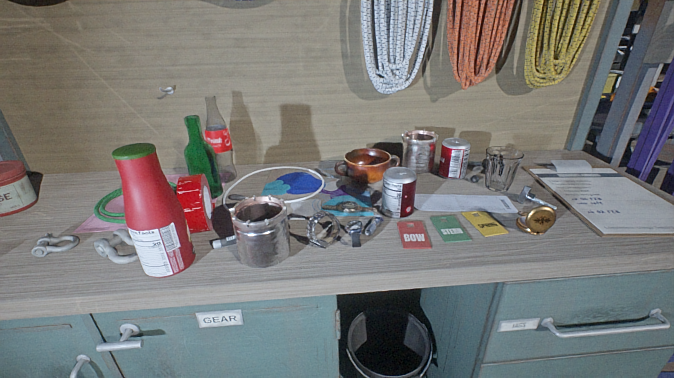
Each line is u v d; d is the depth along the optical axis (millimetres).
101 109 829
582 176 821
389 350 1119
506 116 933
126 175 457
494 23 753
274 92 847
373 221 636
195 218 580
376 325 1084
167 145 886
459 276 546
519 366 716
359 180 785
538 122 950
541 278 566
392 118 906
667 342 724
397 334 1085
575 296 628
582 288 619
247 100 850
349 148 935
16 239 629
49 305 499
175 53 786
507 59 860
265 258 522
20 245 612
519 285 601
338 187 798
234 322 576
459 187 790
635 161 896
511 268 548
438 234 623
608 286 623
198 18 757
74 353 580
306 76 836
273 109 867
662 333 707
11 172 689
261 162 932
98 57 775
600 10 825
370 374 896
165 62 793
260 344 611
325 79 843
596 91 903
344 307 1225
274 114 873
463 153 790
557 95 918
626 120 930
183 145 889
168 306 520
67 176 879
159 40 770
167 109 843
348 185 807
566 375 748
